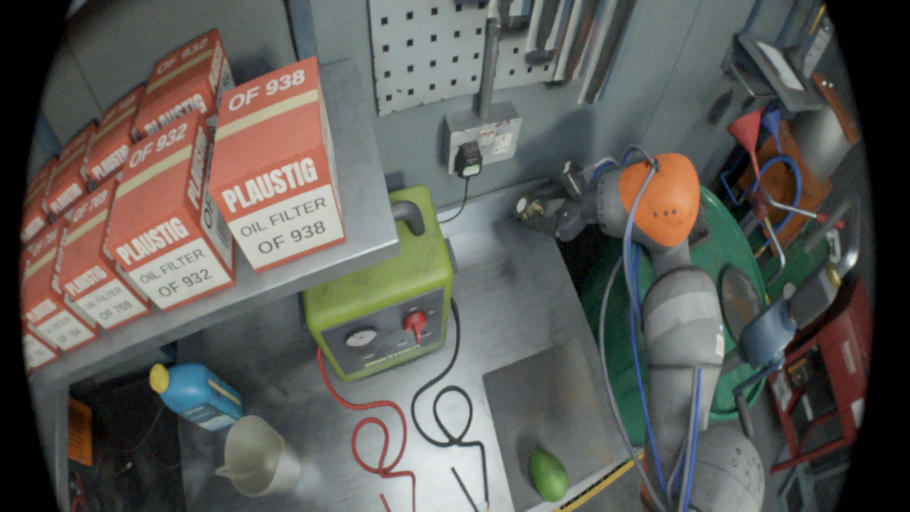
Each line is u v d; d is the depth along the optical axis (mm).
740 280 768
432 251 557
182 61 291
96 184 283
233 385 702
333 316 510
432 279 543
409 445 692
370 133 390
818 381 1381
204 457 626
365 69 496
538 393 747
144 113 258
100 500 534
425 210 586
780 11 619
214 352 726
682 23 608
